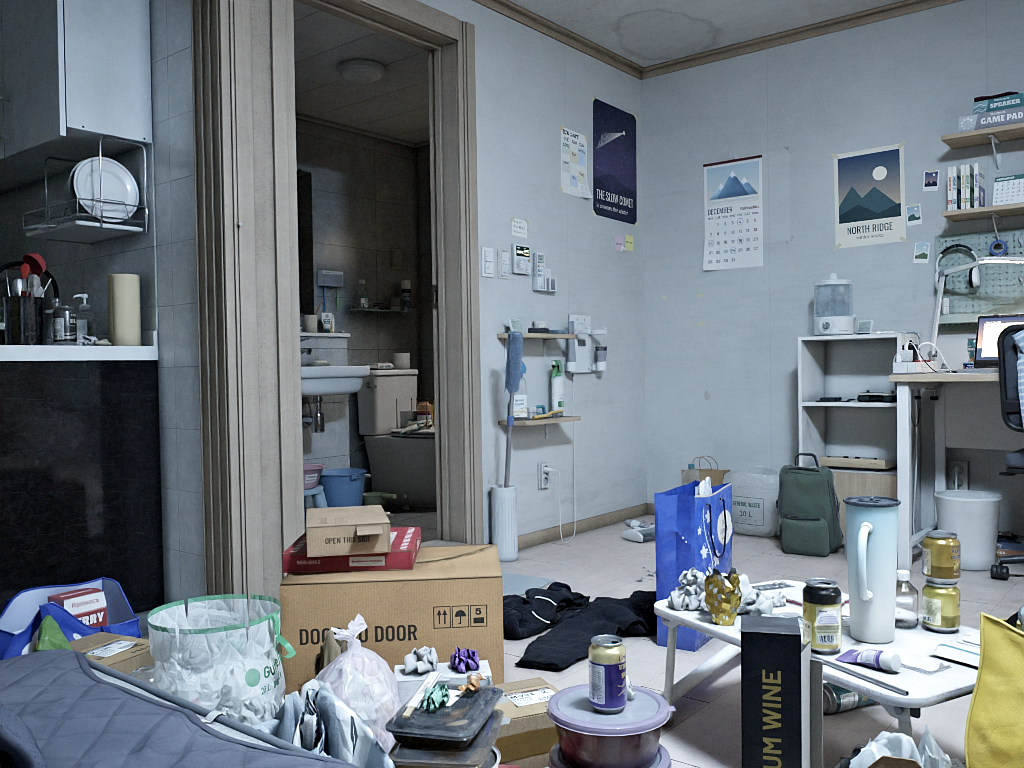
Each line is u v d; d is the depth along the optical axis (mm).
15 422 2561
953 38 3613
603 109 4266
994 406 3493
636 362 4512
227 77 2643
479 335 3529
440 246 3510
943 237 3647
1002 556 3092
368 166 5262
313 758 1173
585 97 4148
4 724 1023
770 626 1109
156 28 2859
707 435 4367
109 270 3087
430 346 5535
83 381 2715
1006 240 3501
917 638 1611
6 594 2542
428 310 5537
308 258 4911
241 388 2678
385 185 5369
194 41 2721
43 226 2951
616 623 2515
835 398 3756
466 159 3473
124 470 2818
